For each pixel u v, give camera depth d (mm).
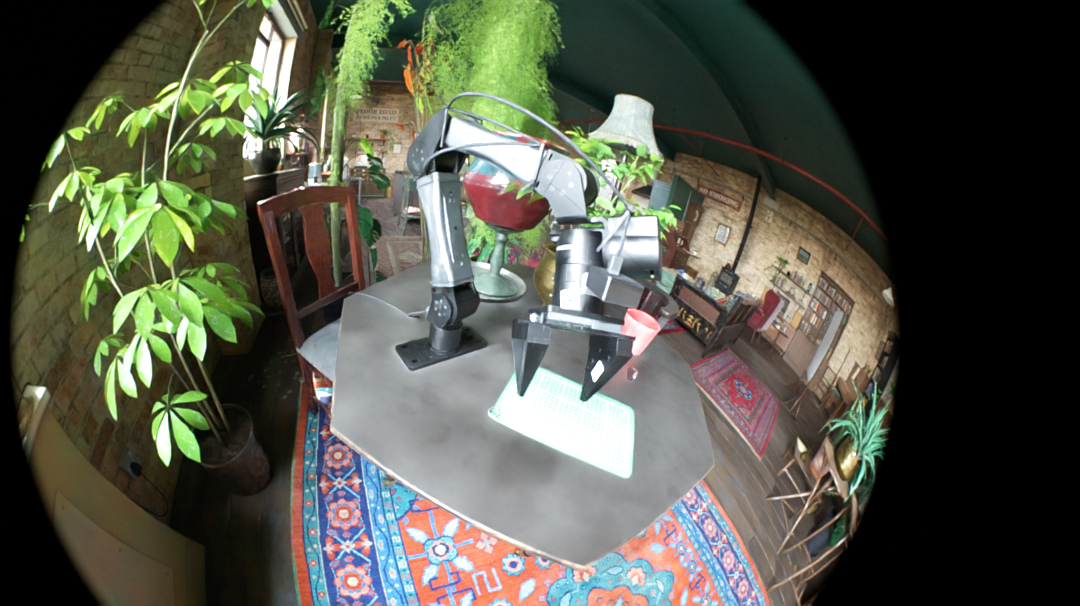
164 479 573
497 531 279
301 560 635
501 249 774
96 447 239
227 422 723
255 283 1555
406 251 3201
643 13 652
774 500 704
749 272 3763
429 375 497
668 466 360
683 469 351
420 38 2565
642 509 297
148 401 602
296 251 2054
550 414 449
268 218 656
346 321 601
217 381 1161
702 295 2128
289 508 791
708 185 4299
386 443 368
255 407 1131
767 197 2694
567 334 684
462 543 807
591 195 266
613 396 506
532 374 298
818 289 1776
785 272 2729
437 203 401
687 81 1574
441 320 481
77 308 217
